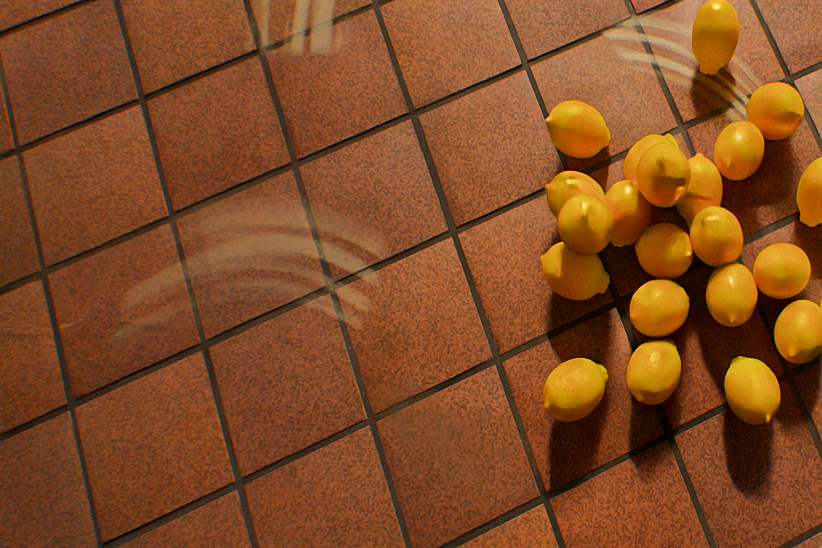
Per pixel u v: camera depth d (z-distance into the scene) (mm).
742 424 545
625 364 554
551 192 524
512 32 621
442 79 607
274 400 543
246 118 595
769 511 531
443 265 569
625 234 526
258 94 601
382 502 527
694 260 575
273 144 590
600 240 485
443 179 586
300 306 561
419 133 598
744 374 498
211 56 608
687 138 601
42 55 605
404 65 609
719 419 546
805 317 503
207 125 593
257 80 603
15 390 541
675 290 517
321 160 588
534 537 524
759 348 559
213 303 559
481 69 610
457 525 525
